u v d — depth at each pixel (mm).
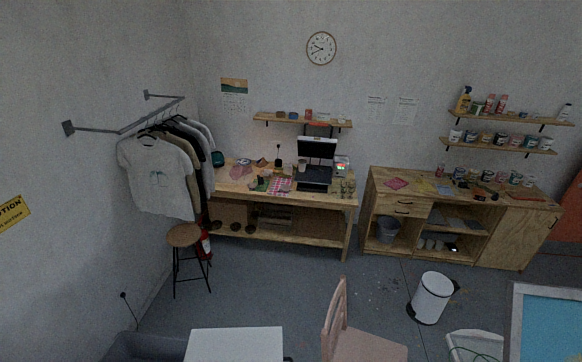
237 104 3093
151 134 1918
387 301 2740
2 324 1326
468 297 2830
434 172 3201
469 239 3285
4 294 1321
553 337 1048
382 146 3157
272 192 2810
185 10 2671
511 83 2680
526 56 2552
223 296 2693
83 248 1759
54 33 1432
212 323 2456
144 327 2394
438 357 2306
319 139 2660
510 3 2367
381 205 2862
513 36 2485
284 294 2748
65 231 1617
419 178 2982
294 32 2664
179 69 2693
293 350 2294
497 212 2842
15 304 1376
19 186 1338
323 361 1558
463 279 3027
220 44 2793
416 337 2443
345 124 2894
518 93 2719
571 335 1045
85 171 1714
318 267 3066
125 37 1934
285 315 2557
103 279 1963
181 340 2004
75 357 1785
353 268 3079
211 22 2700
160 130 1876
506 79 2668
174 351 2079
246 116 3153
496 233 2881
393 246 3283
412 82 2775
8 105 1255
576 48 2479
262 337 1351
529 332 1055
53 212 1529
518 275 3117
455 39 2546
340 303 1789
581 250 3348
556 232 3242
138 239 2321
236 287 2789
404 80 2774
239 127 3233
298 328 2457
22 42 1286
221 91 3037
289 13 2588
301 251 3260
